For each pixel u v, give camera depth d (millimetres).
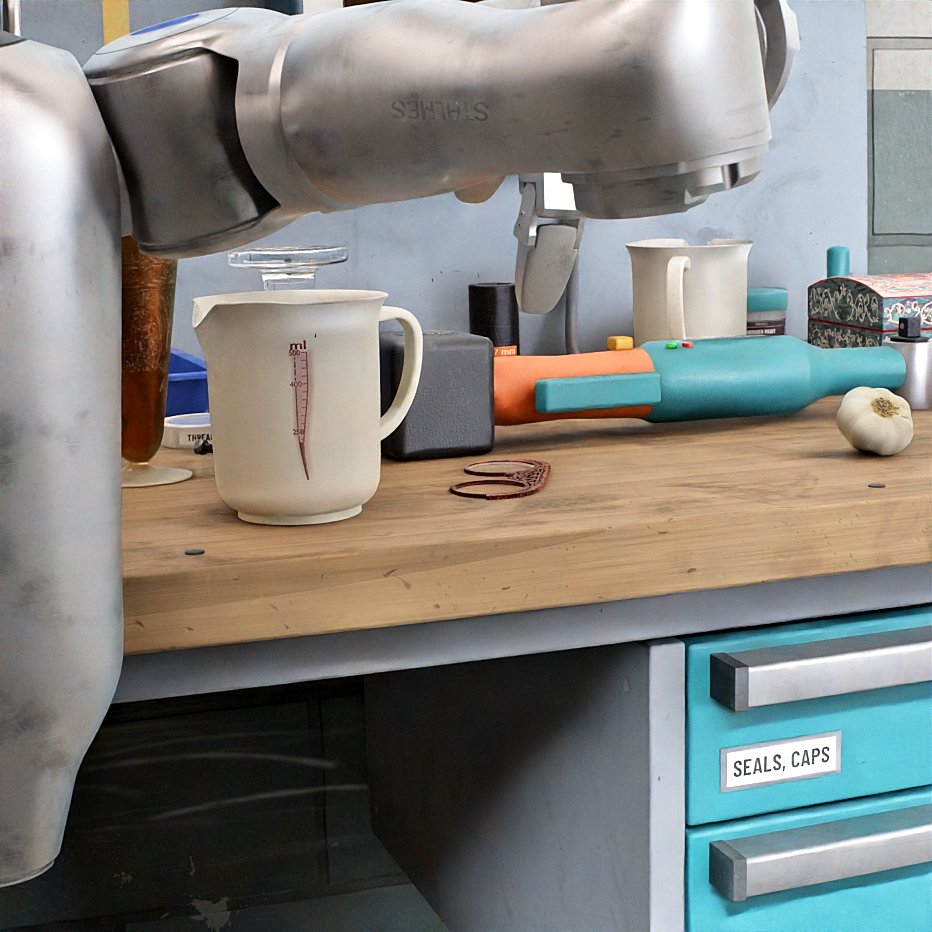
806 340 1730
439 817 1359
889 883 1021
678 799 964
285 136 558
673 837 967
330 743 1656
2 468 564
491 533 873
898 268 1773
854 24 1691
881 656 957
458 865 1321
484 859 1257
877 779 1005
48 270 559
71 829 1588
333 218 1555
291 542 866
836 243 1723
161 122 583
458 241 1596
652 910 971
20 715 583
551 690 1094
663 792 960
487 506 942
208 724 1614
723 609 959
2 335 555
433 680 1343
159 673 862
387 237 1574
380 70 523
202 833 1629
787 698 941
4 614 574
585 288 1644
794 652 955
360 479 909
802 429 1176
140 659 858
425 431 1085
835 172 1710
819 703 984
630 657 969
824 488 965
